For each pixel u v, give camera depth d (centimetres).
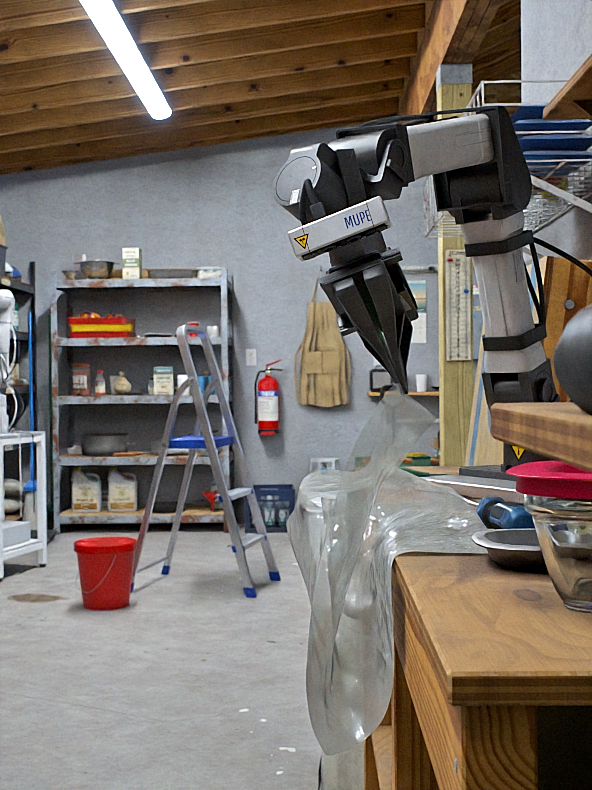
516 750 53.7
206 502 710.8
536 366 128.1
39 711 311.7
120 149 686.4
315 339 699.3
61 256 709.8
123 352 710.1
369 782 169.0
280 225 706.1
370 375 696.3
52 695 327.4
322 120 683.1
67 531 678.9
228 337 675.8
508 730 53.7
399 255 93.9
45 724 300.0
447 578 77.4
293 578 512.8
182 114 644.5
